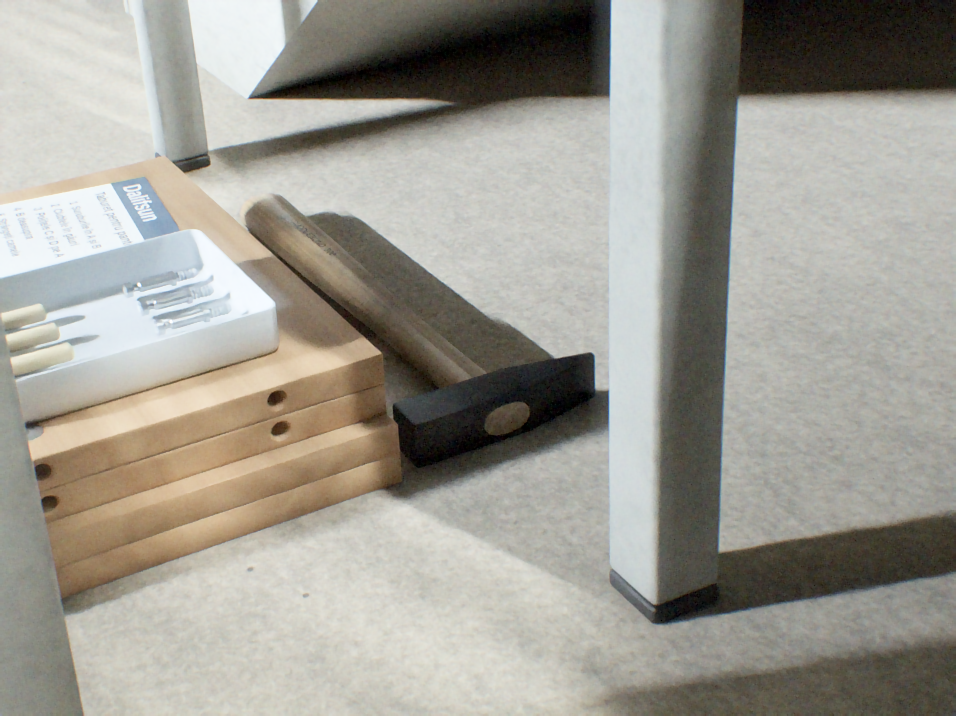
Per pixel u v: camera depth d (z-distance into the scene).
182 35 0.968
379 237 0.891
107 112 1.125
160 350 0.624
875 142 0.952
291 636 0.577
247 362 0.645
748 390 0.707
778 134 0.978
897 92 1.023
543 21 1.193
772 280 0.801
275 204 0.893
